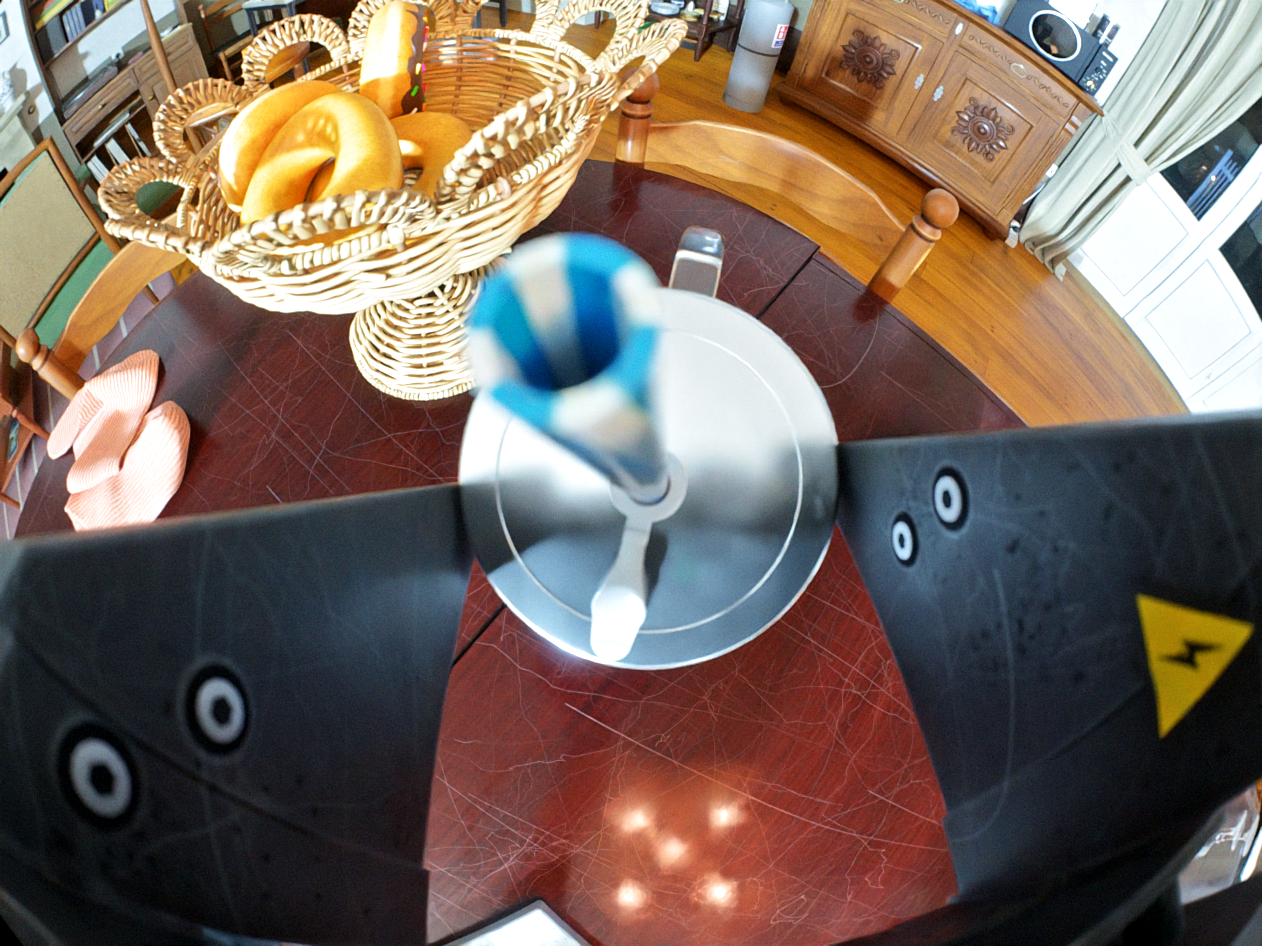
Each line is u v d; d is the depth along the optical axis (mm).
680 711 288
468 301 341
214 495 294
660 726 283
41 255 521
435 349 330
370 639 54
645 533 89
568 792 259
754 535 90
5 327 462
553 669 289
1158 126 855
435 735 65
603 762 270
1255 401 1236
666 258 429
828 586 330
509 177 170
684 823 258
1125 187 1226
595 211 445
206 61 1497
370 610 56
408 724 58
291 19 178
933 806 269
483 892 222
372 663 53
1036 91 1118
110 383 275
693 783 270
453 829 238
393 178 171
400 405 344
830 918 230
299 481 311
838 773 278
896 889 240
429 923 203
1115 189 1339
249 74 179
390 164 167
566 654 294
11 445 706
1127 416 1566
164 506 281
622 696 288
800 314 423
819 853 253
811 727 291
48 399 942
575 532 91
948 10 1099
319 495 310
